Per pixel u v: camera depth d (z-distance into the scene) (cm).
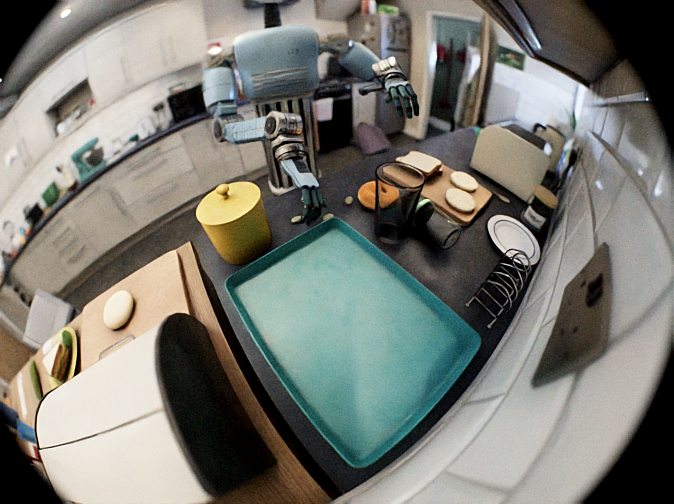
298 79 62.0
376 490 14.9
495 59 124.7
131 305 35.1
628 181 6.2
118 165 132.9
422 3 147.0
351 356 31.5
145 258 173.7
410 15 173.9
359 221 51.2
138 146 136.3
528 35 22.3
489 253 42.3
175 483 7.5
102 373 14.3
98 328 32.2
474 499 5.0
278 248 43.3
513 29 23.8
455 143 82.6
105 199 138.9
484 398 18.9
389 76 41.7
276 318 36.5
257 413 26.3
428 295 35.1
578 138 43.1
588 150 25.5
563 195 44.7
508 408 12.0
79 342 30.5
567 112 86.8
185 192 194.0
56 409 7.8
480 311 34.0
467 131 95.9
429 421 23.6
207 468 9.7
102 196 135.2
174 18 92.1
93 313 34.7
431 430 22.2
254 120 48.8
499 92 146.5
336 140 266.1
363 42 207.9
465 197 50.3
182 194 193.0
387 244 46.1
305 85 64.6
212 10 120.3
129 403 11.8
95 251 152.8
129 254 179.3
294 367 30.9
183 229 195.6
